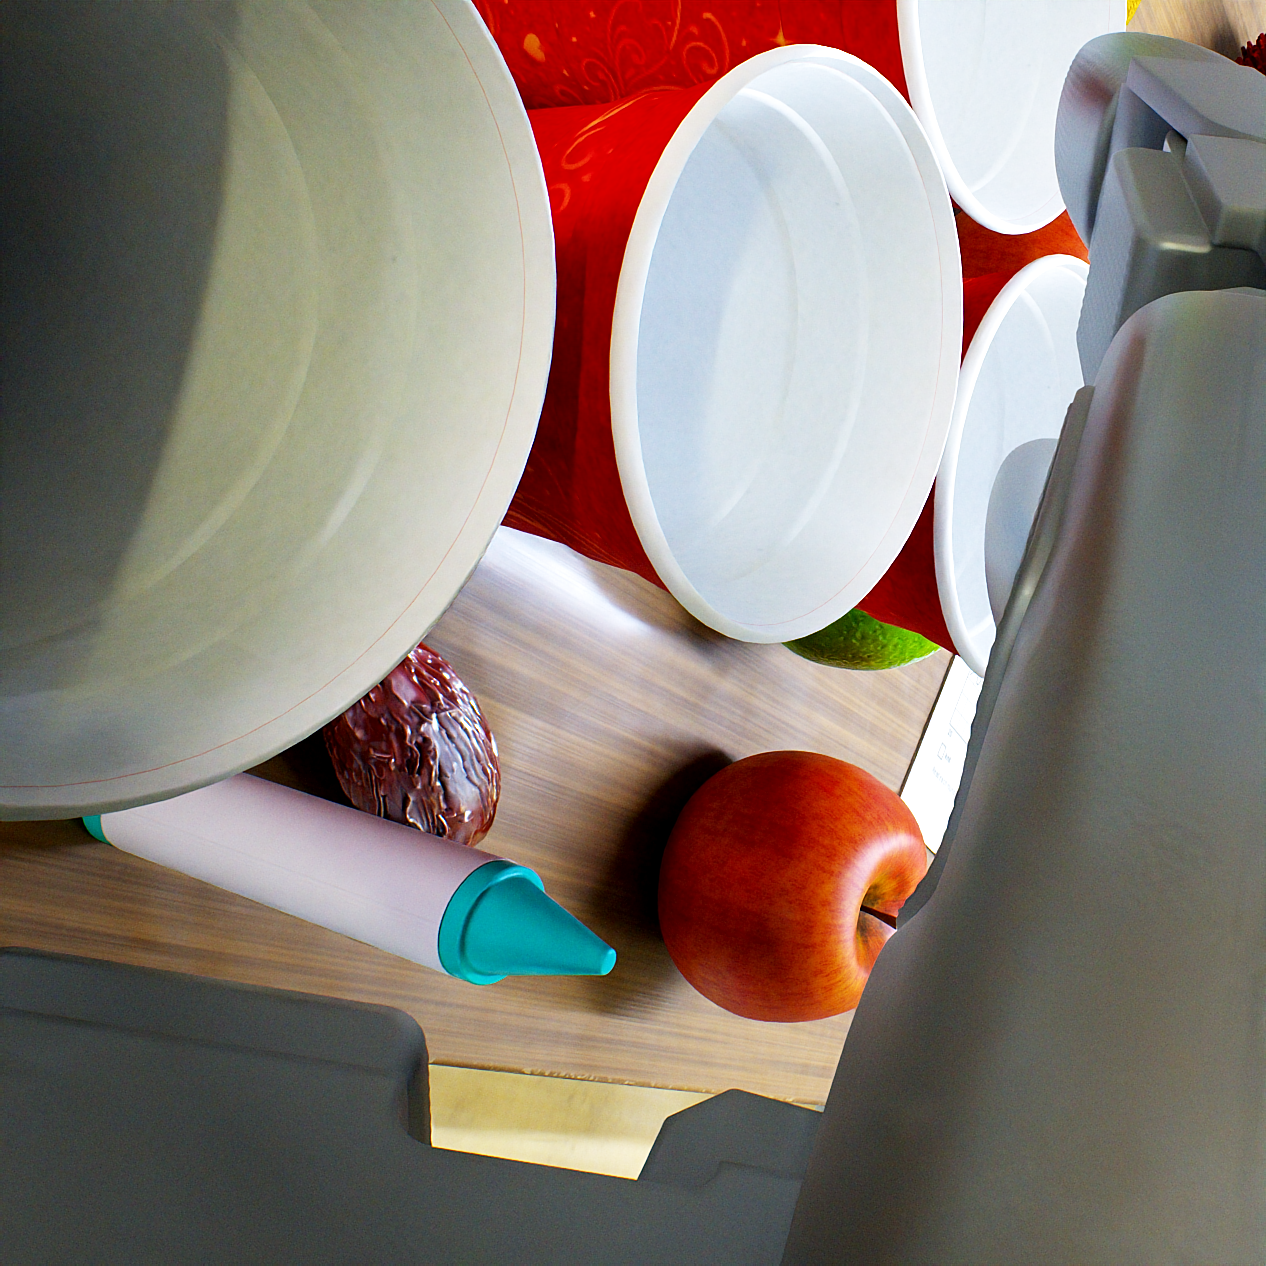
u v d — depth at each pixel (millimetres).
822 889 325
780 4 222
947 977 54
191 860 208
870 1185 50
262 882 202
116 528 147
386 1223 60
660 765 347
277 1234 59
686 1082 371
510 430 148
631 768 338
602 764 328
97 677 126
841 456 228
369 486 147
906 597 247
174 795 116
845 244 227
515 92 140
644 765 342
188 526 146
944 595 236
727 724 370
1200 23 629
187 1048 66
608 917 336
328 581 141
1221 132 129
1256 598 62
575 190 174
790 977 323
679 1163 68
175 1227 59
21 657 128
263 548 143
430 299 150
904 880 351
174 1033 69
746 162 220
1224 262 112
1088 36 274
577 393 166
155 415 157
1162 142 149
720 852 330
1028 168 266
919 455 227
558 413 170
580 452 169
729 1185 64
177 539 145
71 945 222
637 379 243
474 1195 62
